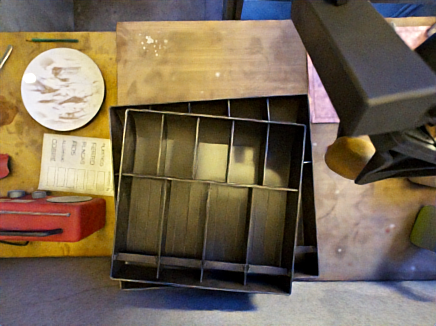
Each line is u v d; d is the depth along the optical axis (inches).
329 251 17.30
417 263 17.30
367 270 17.30
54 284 17.58
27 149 22.03
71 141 22.00
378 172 8.08
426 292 15.92
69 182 22.01
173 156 15.03
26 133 22.03
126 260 13.53
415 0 19.42
